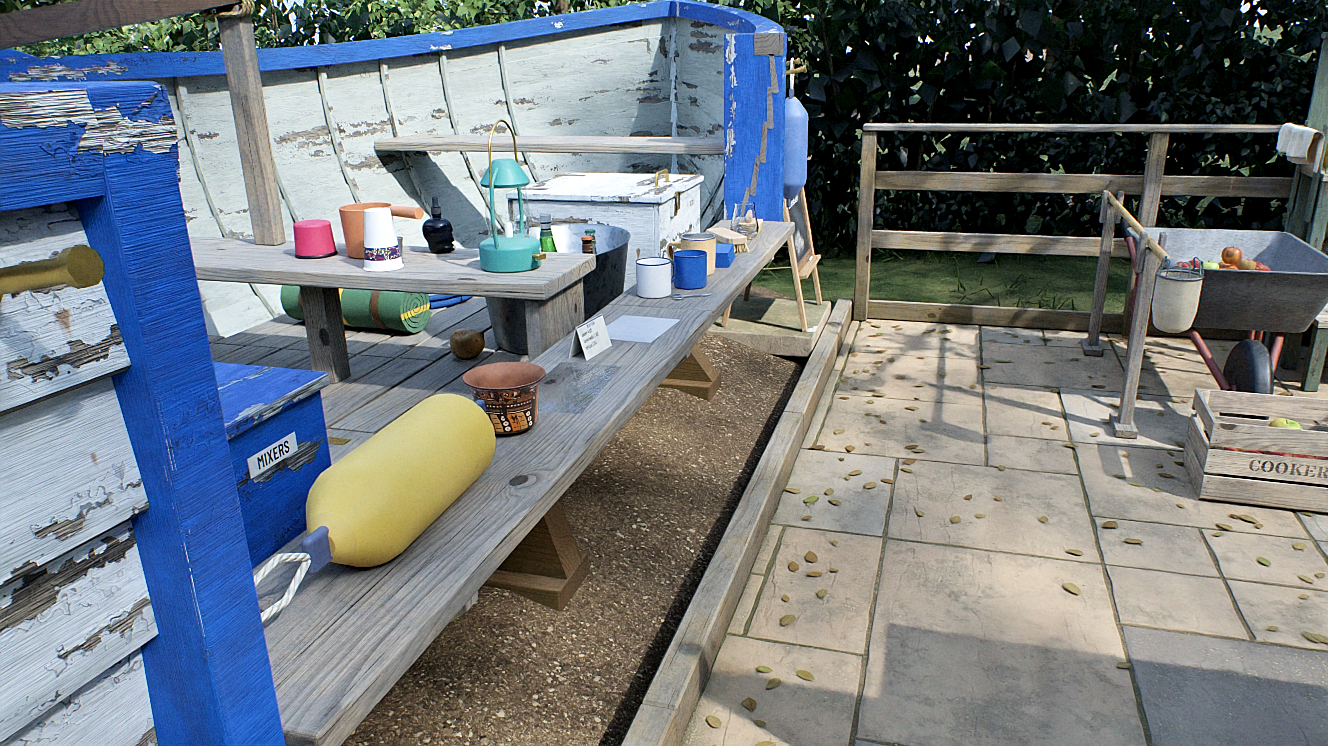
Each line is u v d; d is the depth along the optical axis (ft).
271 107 10.087
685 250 7.472
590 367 5.613
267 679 2.563
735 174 10.025
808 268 14.378
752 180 9.991
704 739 6.645
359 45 10.994
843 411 12.450
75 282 1.648
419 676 6.673
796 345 14.030
